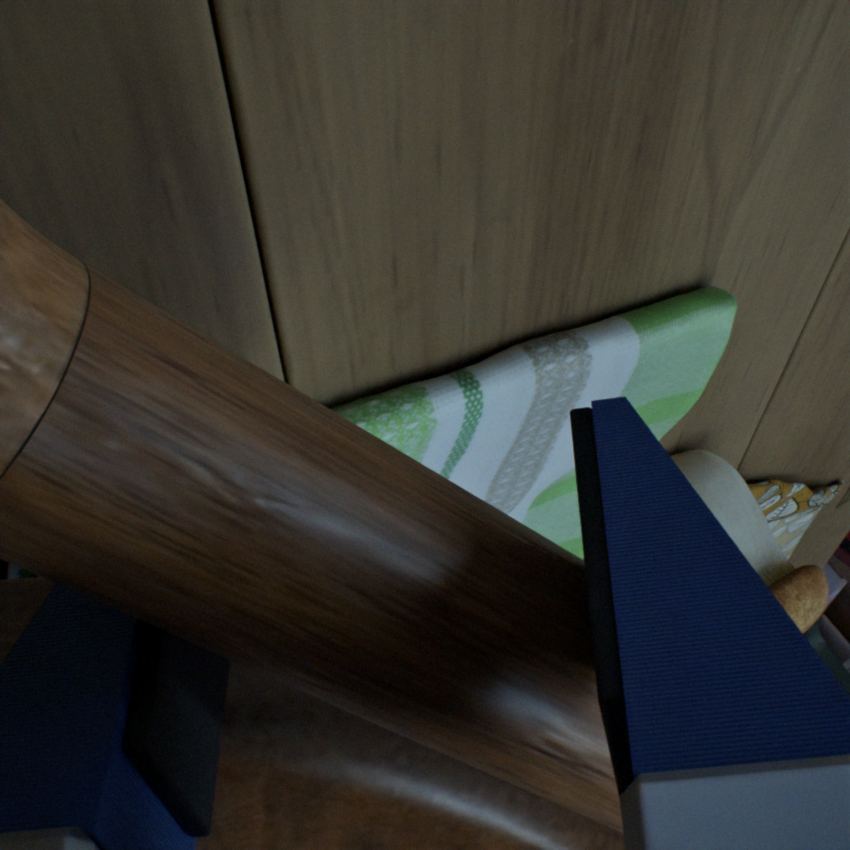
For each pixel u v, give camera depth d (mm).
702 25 295
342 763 145
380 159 264
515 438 376
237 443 96
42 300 88
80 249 234
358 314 307
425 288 316
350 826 153
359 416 329
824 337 535
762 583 100
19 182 213
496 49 258
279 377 309
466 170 286
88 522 92
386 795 148
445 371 357
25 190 215
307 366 312
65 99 205
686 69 306
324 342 308
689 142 335
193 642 105
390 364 336
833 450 706
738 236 401
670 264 388
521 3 251
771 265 437
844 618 5038
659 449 112
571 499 460
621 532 106
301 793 147
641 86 300
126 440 91
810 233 435
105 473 91
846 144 394
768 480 656
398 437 334
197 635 103
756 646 96
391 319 318
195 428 94
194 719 115
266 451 98
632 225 354
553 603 115
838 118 376
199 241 252
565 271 352
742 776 86
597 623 102
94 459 90
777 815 84
